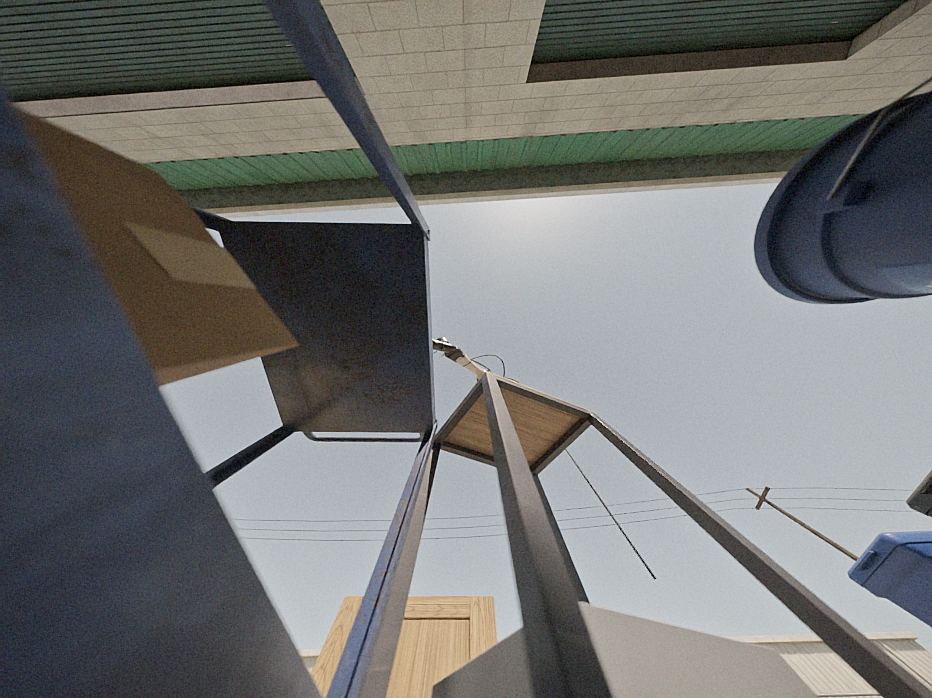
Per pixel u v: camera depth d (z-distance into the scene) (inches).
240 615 4.54
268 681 5.23
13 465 2.24
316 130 122.09
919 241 8.99
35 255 2.34
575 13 85.23
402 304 23.47
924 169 8.36
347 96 7.61
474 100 109.75
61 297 2.49
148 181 6.46
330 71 6.82
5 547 2.21
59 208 2.47
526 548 7.17
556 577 6.46
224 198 169.51
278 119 114.17
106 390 2.81
